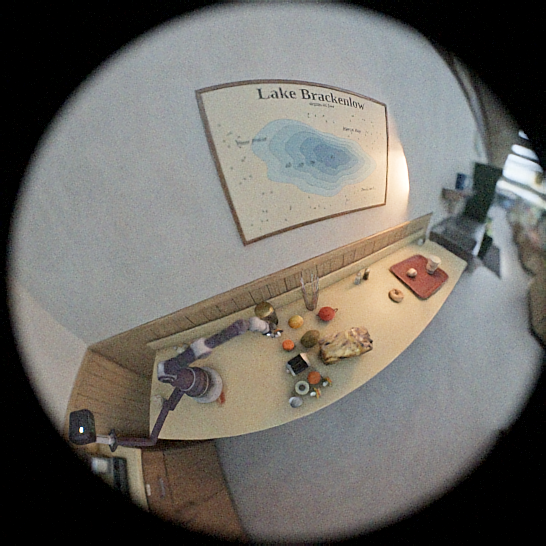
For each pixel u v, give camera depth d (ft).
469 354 2.079
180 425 1.014
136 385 2.071
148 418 1.697
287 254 2.016
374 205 2.020
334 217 1.929
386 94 0.841
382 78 0.650
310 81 0.717
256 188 1.347
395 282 2.363
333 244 2.228
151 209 1.027
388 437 1.648
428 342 3.248
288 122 1.001
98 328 1.273
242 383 1.571
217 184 1.191
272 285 2.225
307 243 2.031
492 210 11.327
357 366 1.483
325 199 1.695
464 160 2.290
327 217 1.855
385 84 0.719
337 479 1.110
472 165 2.586
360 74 0.643
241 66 0.476
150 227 1.115
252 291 2.147
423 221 3.057
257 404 1.328
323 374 1.519
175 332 2.044
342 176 1.565
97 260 0.909
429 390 2.117
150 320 1.723
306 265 2.175
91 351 1.260
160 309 1.703
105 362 1.528
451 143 1.613
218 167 1.075
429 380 2.340
